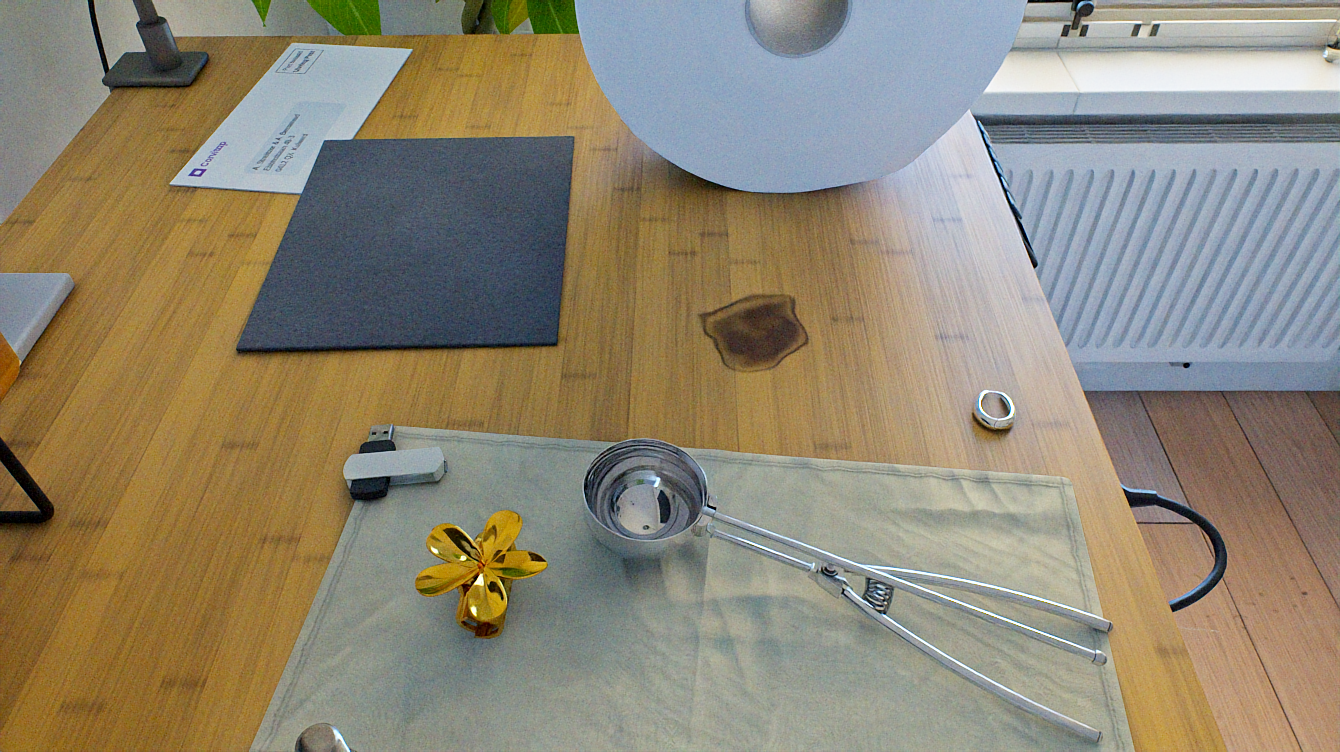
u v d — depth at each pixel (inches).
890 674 16.69
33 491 18.49
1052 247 66.67
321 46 33.35
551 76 31.79
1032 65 59.49
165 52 31.36
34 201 27.12
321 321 23.15
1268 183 63.21
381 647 17.18
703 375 21.93
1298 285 68.76
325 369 22.22
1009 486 19.53
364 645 17.21
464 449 20.42
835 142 25.79
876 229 25.70
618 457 18.66
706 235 25.61
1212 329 72.32
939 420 20.87
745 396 21.45
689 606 17.67
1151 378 80.44
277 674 16.88
